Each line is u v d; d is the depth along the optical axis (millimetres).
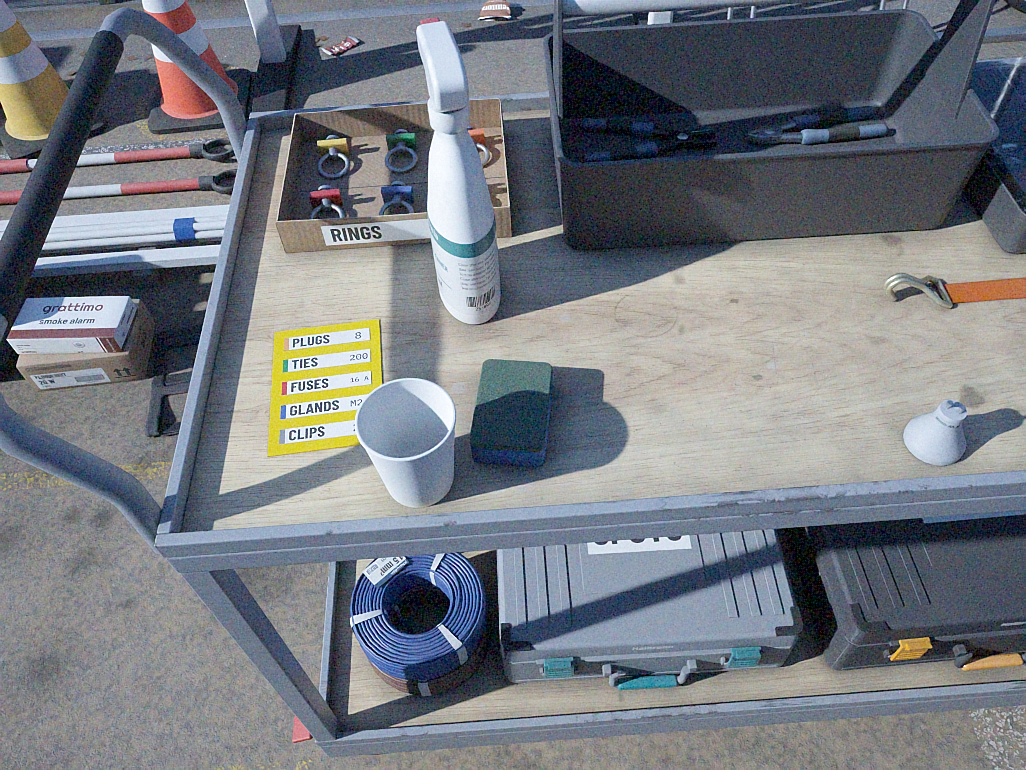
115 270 2004
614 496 712
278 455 751
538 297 858
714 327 823
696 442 742
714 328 822
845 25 949
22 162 2306
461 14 2753
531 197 954
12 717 1412
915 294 839
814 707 1151
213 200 2222
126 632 1496
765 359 796
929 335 806
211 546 686
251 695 1418
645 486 716
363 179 980
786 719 1189
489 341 824
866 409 756
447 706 1178
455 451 746
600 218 855
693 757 1330
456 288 801
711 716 1155
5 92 2300
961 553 1128
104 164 2337
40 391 1845
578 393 780
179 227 2014
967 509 715
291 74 2529
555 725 1143
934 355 791
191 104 2395
